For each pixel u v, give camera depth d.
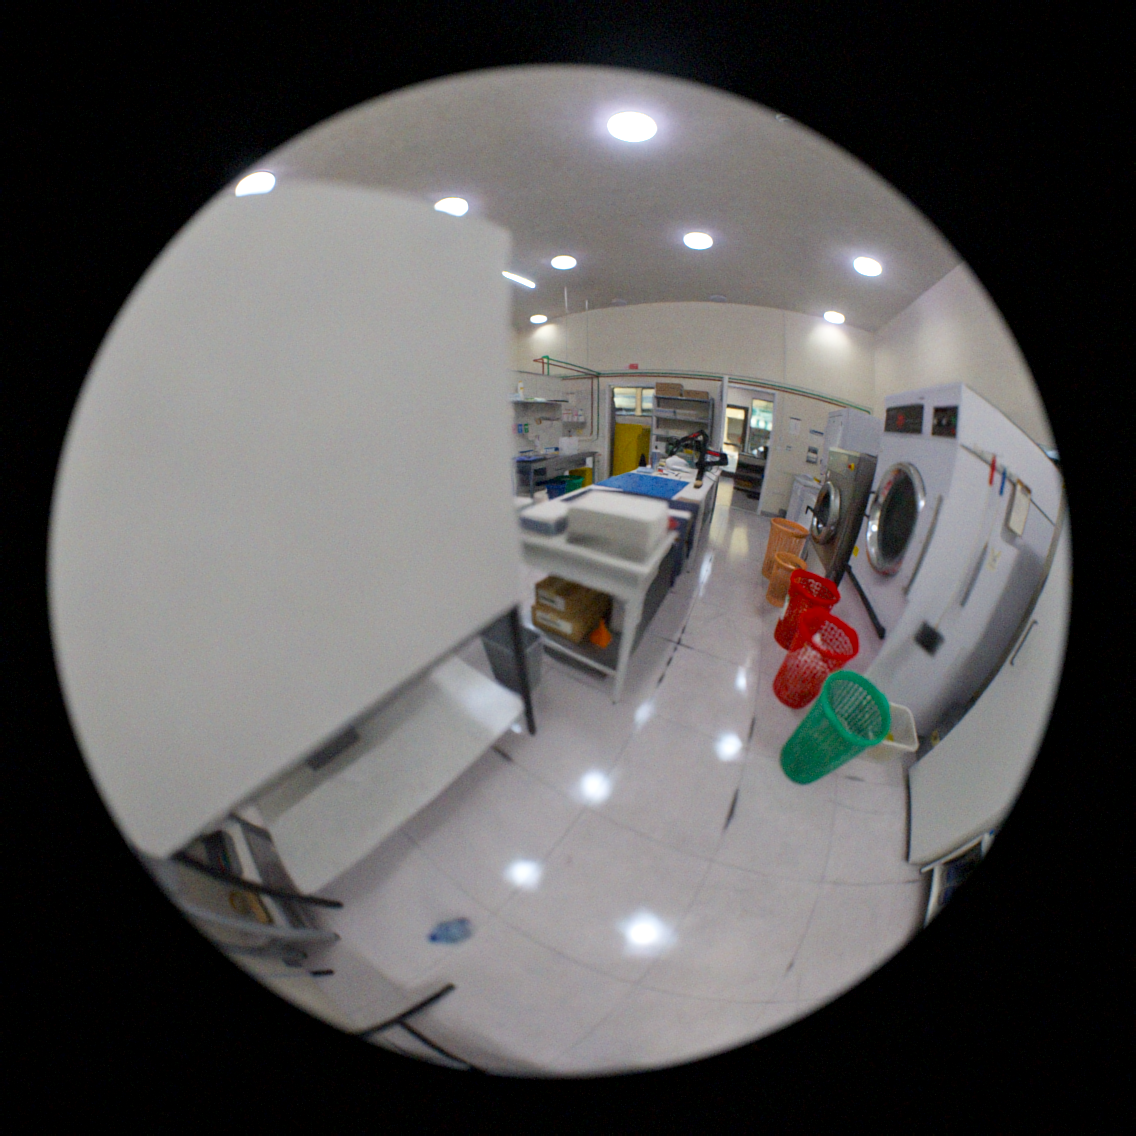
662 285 2.796
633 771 1.060
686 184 0.647
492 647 1.361
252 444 0.211
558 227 1.575
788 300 2.034
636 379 4.499
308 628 0.351
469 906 0.515
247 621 0.256
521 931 0.442
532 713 1.162
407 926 0.373
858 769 0.716
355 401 0.319
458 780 1.014
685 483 2.179
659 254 1.951
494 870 0.668
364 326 0.269
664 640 1.812
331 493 0.341
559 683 1.539
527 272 2.632
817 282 1.281
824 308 1.742
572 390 5.303
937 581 0.520
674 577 1.353
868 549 1.106
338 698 0.414
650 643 1.795
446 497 0.531
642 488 1.948
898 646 0.728
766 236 0.965
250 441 0.207
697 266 2.031
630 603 1.073
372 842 0.551
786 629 1.614
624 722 1.298
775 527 2.224
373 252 0.197
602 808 0.916
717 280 2.245
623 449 5.475
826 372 2.498
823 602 1.283
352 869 0.522
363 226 0.148
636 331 3.999
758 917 0.329
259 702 0.272
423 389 0.406
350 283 0.207
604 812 0.899
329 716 0.397
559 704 1.413
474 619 0.696
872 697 0.689
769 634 1.764
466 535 0.603
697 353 3.654
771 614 1.962
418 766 0.867
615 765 1.095
